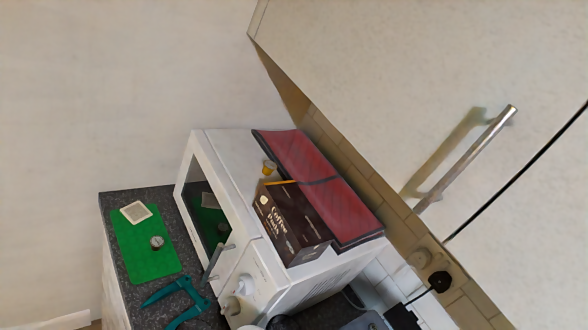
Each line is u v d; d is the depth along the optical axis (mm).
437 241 745
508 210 346
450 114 391
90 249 979
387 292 830
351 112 512
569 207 298
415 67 422
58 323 1154
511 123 329
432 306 761
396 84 447
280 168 790
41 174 697
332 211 751
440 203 409
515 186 339
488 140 322
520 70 325
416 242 778
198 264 806
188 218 838
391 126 458
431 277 724
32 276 914
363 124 496
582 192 288
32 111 587
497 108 348
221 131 824
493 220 359
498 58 342
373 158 486
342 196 812
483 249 370
